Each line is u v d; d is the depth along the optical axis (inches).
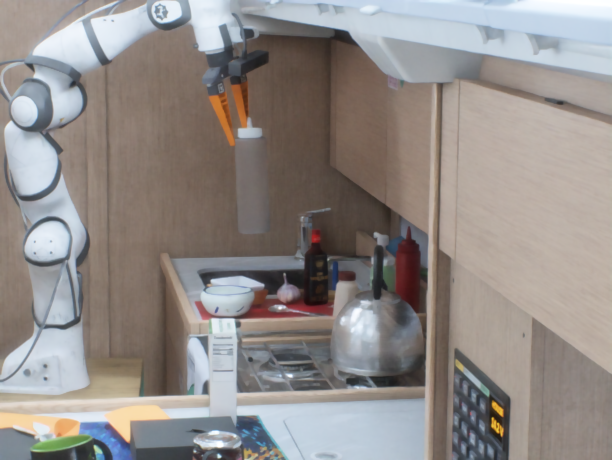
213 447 88.16
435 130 85.17
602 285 61.27
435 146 85.32
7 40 157.53
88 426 105.79
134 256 163.61
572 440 73.87
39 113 134.38
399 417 108.64
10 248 161.26
